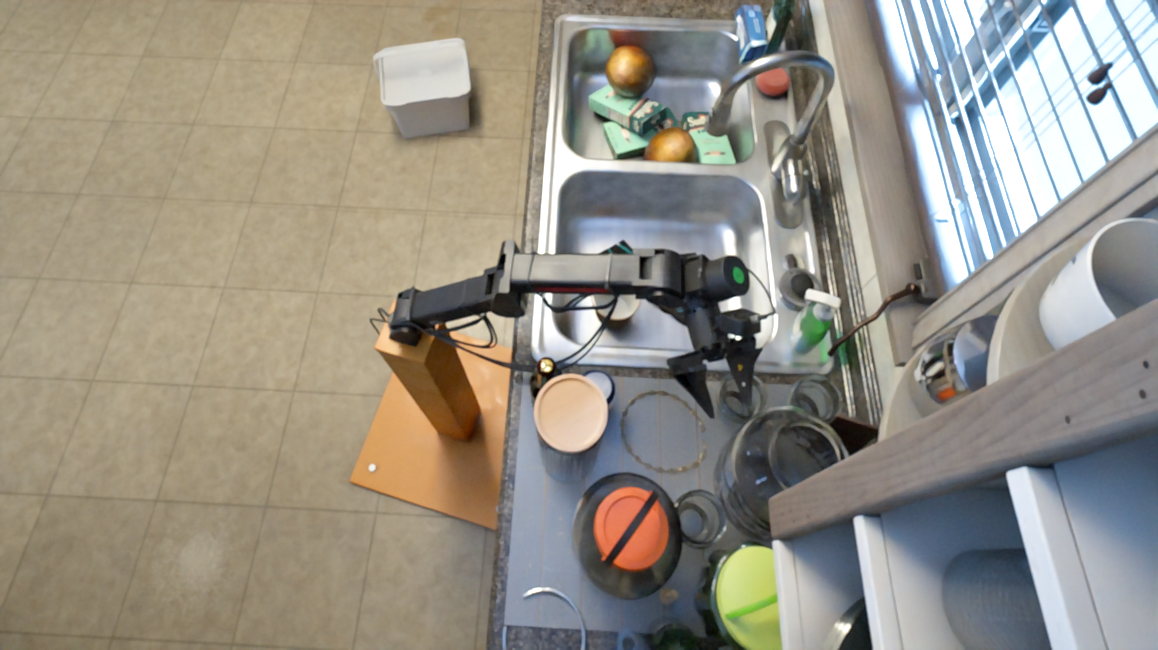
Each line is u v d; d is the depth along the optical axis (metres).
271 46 2.920
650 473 1.235
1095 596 0.351
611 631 1.116
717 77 1.887
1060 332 0.577
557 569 1.158
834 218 1.444
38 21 2.993
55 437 2.117
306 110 2.750
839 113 1.484
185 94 2.790
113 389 2.191
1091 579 0.355
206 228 2.482
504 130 2.701
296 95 2.788
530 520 1.196
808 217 1.495
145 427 2.132
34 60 2.881
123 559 1.950
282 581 1.922
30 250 2.437
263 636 1.858
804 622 0.774
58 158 2.634
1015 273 0.845
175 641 1.852
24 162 2.624
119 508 2.017
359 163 2.623
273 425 2.135
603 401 1.007
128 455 2.090
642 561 0.933
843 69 1.385
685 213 1.676
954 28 1.122
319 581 1.922
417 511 2.012
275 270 2.399
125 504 2.022
